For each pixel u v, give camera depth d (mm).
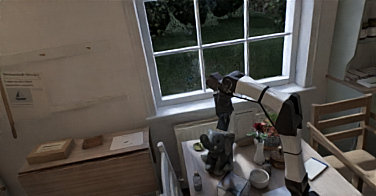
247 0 1535
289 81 1838
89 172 1356
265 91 746
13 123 1468
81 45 1356
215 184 1028
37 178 1316
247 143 1256
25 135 1553
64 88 1462
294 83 1838
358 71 1640
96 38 1369
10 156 1600
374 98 1444
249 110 1197
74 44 1348
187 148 1300
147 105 1575
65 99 1493
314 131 1222
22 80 1367
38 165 1344
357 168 974
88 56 1404
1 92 1371
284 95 729
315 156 1112
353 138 1589
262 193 951
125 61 1453
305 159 1102
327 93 1764
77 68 1424
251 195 949
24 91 1395
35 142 1586
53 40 1336
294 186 792
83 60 1409
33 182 1323
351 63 1718
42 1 1246
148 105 1585
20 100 1413
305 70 1680
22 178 1300
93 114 1568
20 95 1401
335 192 912
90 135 1631
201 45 1613
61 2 1262
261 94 758
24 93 1400
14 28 1278
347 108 1263
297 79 1801
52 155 1348
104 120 1600
